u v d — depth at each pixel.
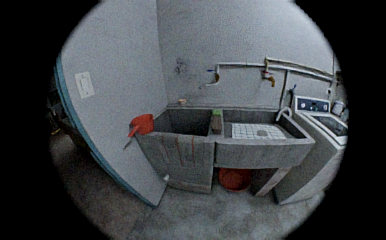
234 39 0.628
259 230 0.442
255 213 0.605
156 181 0.810
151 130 0.562
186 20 0.616
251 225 0.510
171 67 0.852
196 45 0.715
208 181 0.658
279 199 0.589
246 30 0.566
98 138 0.345
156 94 0.830
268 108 0.746
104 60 0.334
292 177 0.533
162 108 0.944
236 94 0.846
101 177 0.956
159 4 0.551
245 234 0.447
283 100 0.726
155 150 0.594
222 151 0.466
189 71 0.839
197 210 0.728
